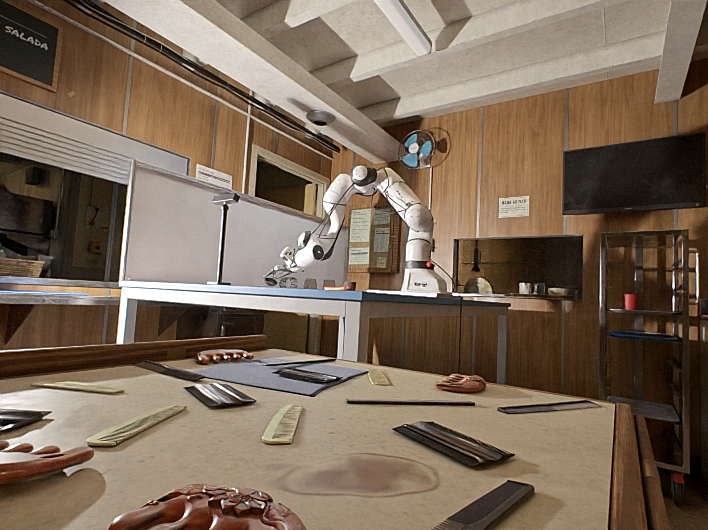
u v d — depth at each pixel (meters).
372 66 2.527
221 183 2.866
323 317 3.847
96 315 2.191
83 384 0.541
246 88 3.057
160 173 1.983
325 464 0.334
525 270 5.605
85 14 2.138
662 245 2.322
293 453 0.354
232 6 2.219
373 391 0.607
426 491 0.295
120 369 0.666
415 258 1.761
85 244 4.110
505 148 3.051
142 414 0.438
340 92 3.089
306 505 0.267
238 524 0.220
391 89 3.004
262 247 2.550
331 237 1.966
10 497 0.257
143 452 0.338
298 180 4.189
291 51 2.601
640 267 2.411
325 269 3.087
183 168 2.639
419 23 2.274
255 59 2.106
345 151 3.883
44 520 0.235
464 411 0.522
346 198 1.911
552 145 2.872
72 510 0.247
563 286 4.836
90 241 4.149
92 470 0.301
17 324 1.803
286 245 2.729
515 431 0.450
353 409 0.503
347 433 0.413
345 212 3.817
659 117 2.543
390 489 0.295
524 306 2.877
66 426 0.389
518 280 5.644
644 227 2.534
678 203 2.374
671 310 2.424
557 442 0.421
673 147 2.411
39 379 0.569
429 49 2.188
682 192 2.368
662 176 2.427
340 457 0.350
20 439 0.352
